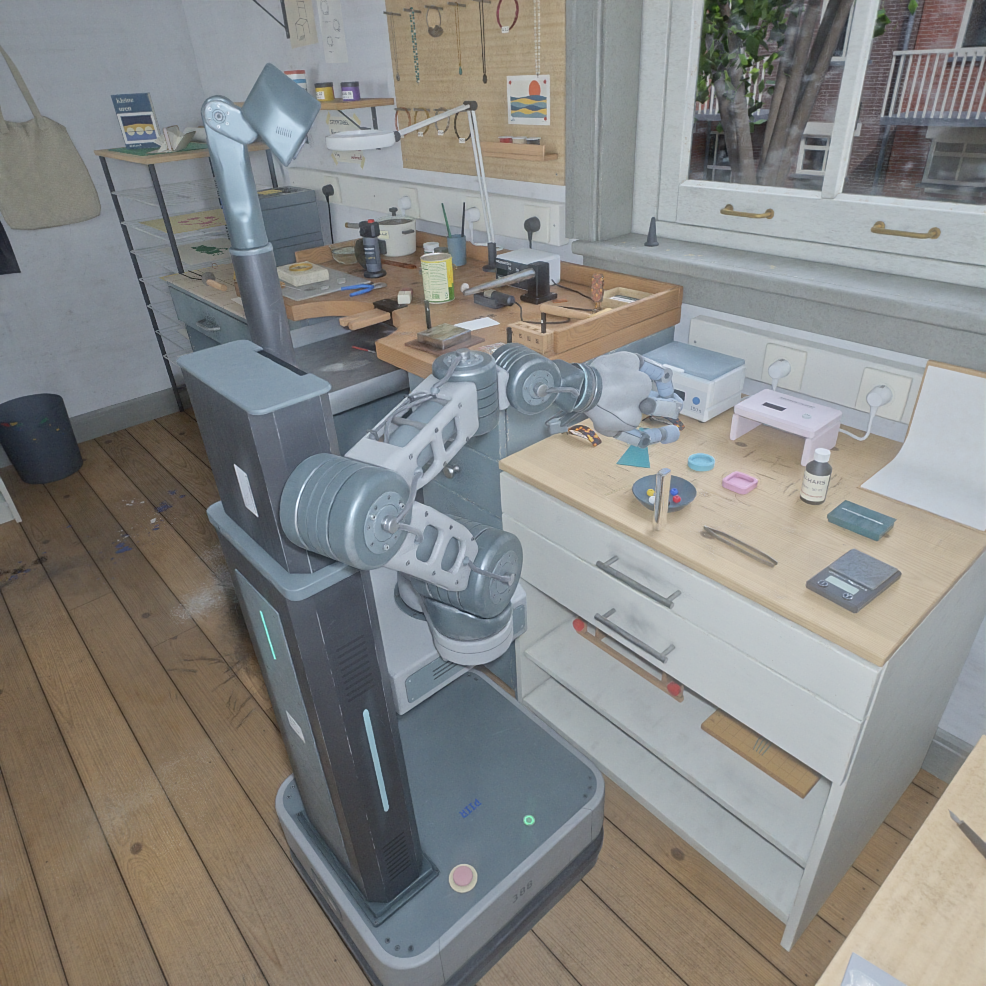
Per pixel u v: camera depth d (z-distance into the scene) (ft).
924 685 3.834
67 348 10.153
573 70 5.179
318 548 2.111
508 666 5.553
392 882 3.670
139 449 10.392
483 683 5.065
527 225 5.853
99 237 9.902
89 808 5.305
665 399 2.966
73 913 4.641
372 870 3.557
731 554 3.500
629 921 4.420
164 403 11.299
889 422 4.483
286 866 4.840
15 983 4.297
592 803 4.216
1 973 4.350
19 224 9.163
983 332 3.787
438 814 4.204
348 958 4.321
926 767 5.199
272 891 4.698
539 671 5.604
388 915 3.700
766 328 4.876
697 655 3.720
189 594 7.430
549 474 4.256
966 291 4.120
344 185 7.979
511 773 4.418
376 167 7.605
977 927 1.871
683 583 3.590
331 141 4.858
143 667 6.545
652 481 4.052
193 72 9.909
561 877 4.315
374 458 2.202
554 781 4.354
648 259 5.239
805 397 4.854
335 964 4.296
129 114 8.961
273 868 4.833
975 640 4.606
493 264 6.321
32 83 8.809
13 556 8.197
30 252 9.441
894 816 4.923
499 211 6.242
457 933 3.634
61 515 8.919
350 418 6.709
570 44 5.103
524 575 4.723
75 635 6.972
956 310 3.860
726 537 3.616
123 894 4.732
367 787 3.234
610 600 4.109
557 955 4.275
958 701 4.864
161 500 9.108
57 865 4.932
